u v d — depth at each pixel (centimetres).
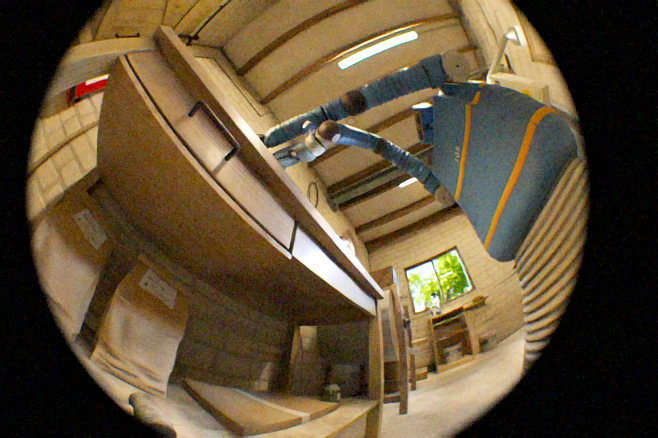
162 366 14.4
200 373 35.1
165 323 22.6
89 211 18.6
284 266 62.4
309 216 45.2
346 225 302.5
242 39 157.9
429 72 37.7
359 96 55.6
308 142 59.1
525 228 13.5
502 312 91.8
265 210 35.3
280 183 39.9
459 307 133.8
